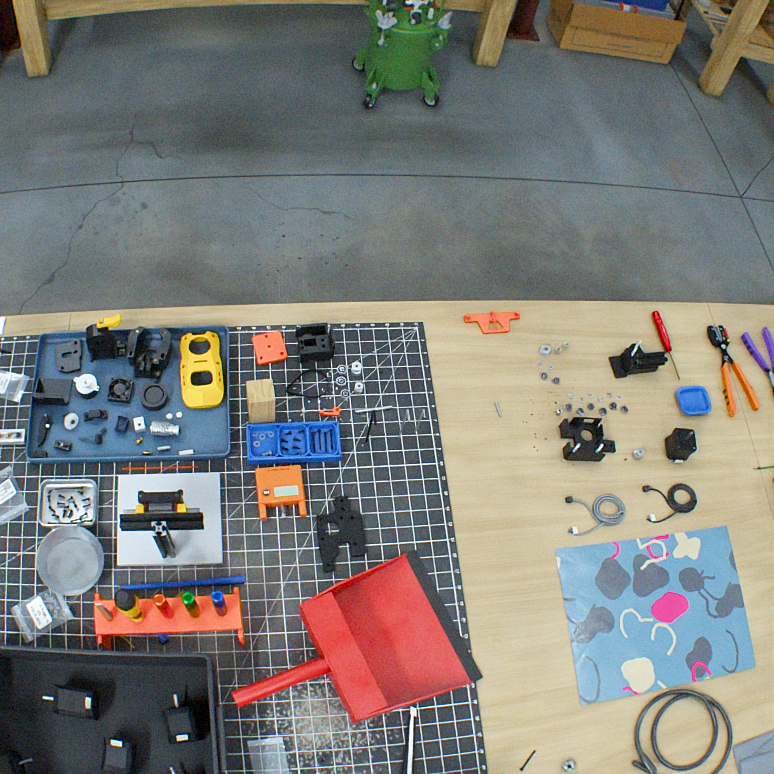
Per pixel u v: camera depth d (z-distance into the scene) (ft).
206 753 3.198
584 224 8.500
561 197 8.656
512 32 10.191
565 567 3.906
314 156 8.449
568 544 3.974
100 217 7.682
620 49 10.234
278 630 3.559
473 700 3.510
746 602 3.924
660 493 4.188
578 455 4.154
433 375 4.357
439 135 8.877
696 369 4.638
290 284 7.561
